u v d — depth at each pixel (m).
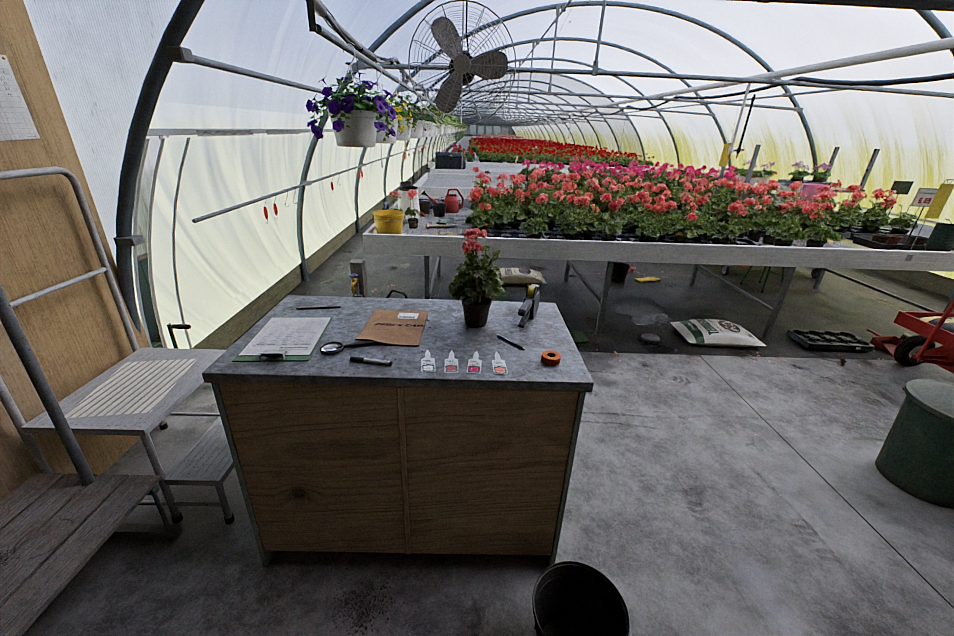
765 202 3.173
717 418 2.462
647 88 9.113
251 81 2.342
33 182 1.584
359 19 2.893
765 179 4.723
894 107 4.490
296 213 4.071
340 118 1.920
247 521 1.724
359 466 1.342
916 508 1.901
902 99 4.345
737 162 7.932
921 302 4.399
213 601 1.433
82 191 1.704
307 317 1.534
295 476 1.359
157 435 2.173
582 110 9.619
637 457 2.142
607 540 1.698
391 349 1.341
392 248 2.878
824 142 5.726
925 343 2.769
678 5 5.031
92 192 1.825
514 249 2.886
